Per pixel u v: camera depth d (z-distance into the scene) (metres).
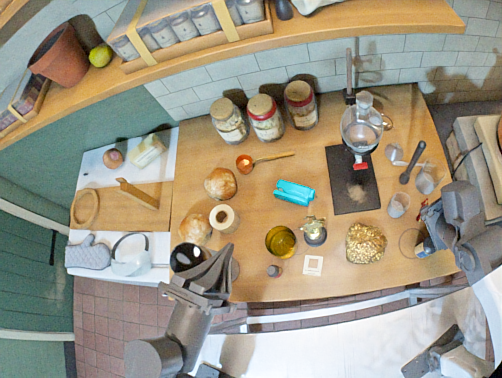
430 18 0.361
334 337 0.617
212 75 0.813
